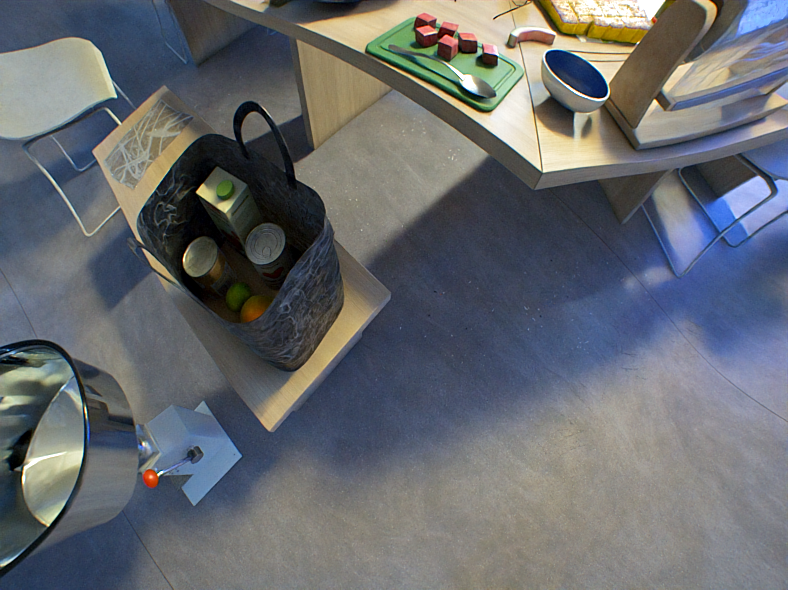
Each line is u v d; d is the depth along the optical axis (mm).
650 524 933
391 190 1329
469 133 496
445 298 1199
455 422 1076
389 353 1142
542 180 460
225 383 1104
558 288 1214
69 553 890
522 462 1032
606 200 1349
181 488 986
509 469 1027
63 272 1232
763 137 509
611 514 954
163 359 1122
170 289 720
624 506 959
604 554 910
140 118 915
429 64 498
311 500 998
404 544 958
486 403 1093
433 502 1000
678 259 1272
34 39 1800
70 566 879
